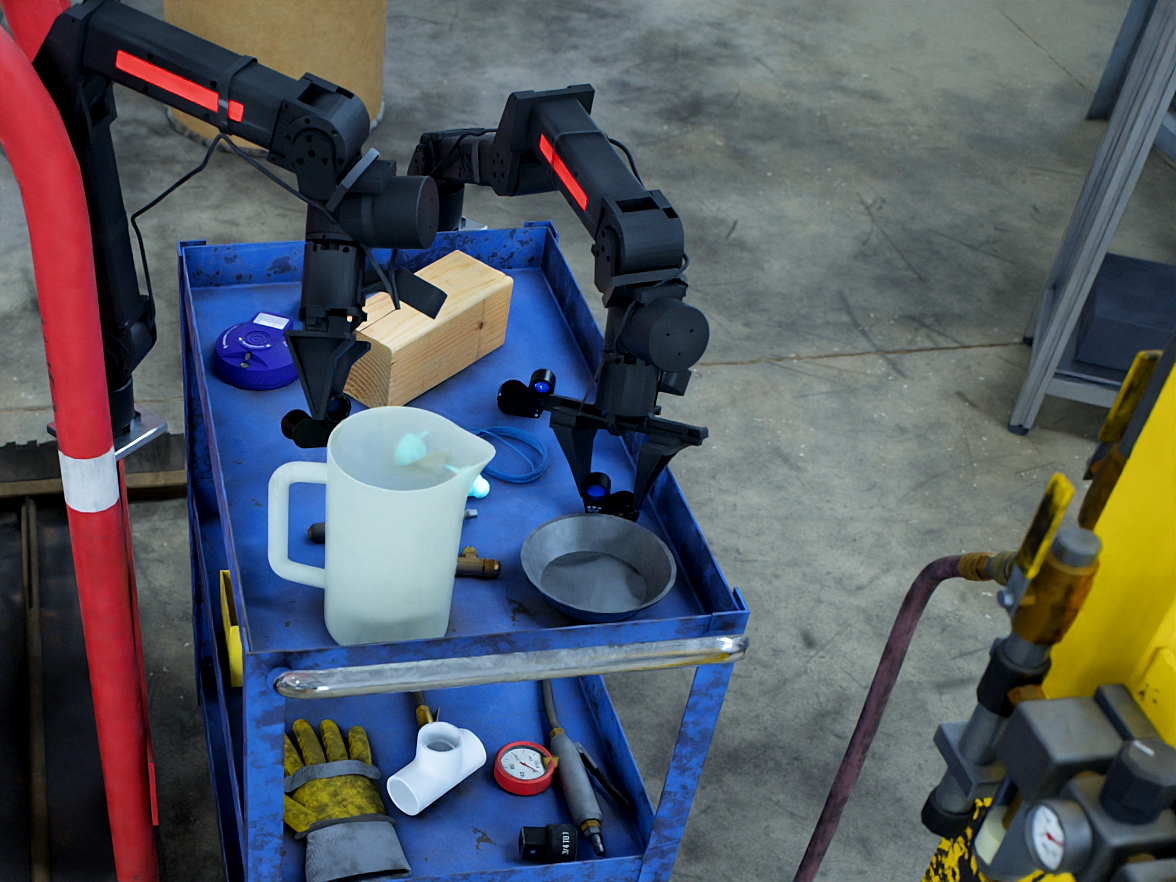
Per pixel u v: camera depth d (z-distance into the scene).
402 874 1.703
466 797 1.794
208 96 1.352
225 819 2.218
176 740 2.507
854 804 2.433
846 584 2.796
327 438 1.445
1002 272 3.558
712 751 2.507
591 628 1.407
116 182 1.491
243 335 1.756
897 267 3.567
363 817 1.737
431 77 4.229
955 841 1.228
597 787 1.808
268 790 1.500
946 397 3.208
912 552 2.861
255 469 1.651
